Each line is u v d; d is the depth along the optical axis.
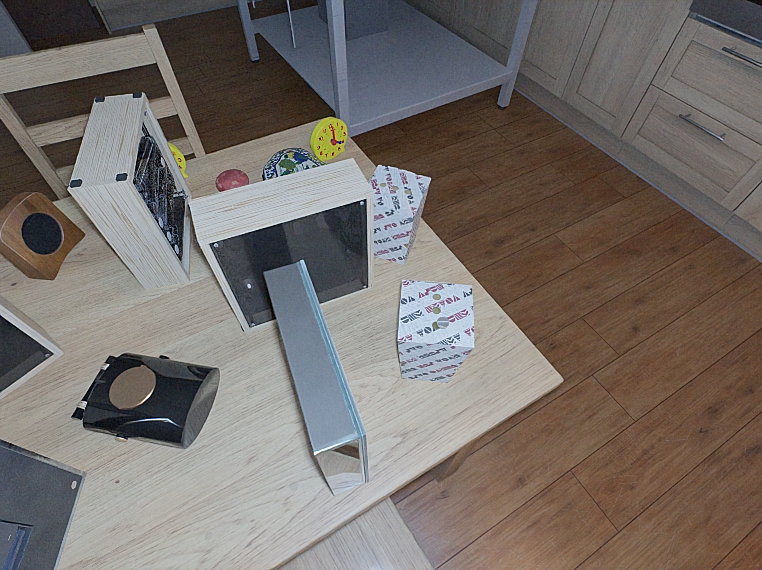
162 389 0.584
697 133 1.762
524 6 2.045
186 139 1.226
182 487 0.572
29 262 0.730
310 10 2.711
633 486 1.266
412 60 2.333
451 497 1.242
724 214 1.849
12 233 0.703
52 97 2.498
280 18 2.635
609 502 1.239
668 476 1.284
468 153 2.222
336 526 0.548
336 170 0.603
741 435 1.360
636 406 1.413
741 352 1.539
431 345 0.543
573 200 2.014
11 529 0.452
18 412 0.630
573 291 1.694
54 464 0.520
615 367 1.497
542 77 2.319
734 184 1.718
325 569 0.765
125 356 0.627
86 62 1.009
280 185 0.583
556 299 1.670
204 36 2.989
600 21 1.918
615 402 1.421
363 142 2.269
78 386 0.655
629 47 1.861
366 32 2.487
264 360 0.685
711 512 1.226
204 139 2.269
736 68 1.559
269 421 0.626
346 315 0.738
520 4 2.253
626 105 1.970
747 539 1.187
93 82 2.604
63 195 1.170
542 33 2.216
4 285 0.769
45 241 0.768
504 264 1.774
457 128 2.356
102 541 0.534
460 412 0.638
